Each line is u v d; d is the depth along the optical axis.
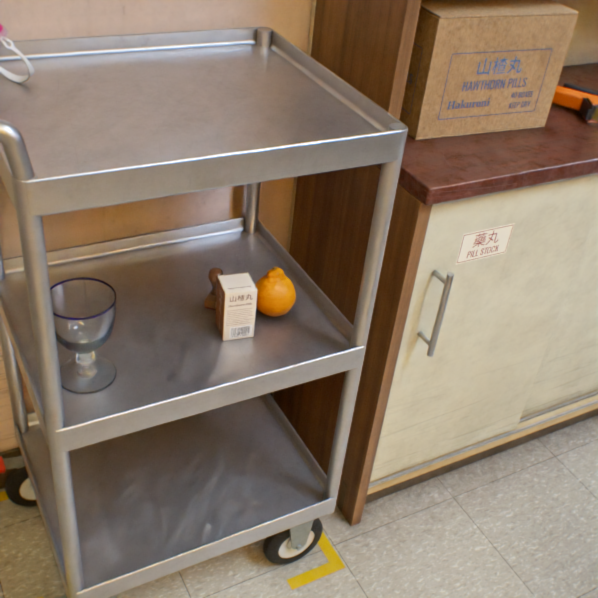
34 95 1.010
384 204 1.042
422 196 1.149
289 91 1.113
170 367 1.143
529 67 1.276
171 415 1.071
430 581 1.521
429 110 1.242
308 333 1.242
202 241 1.430
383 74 1.171
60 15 1.130
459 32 1.179
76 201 0.816
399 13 1.106
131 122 0.973
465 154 1.241
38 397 1.065
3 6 1.086
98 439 1.030
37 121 0.948
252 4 1.263
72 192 0.808
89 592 1.210
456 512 1.667
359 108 1.075
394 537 1.597
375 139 0.965
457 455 1.653
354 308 1.401
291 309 1.289
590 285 1.575
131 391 1.094
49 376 0.932
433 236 1.223
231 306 1.168
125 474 1.425
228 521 1.364
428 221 1.187
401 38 1.115
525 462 1.807
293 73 1.174
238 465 1.470
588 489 1.759
